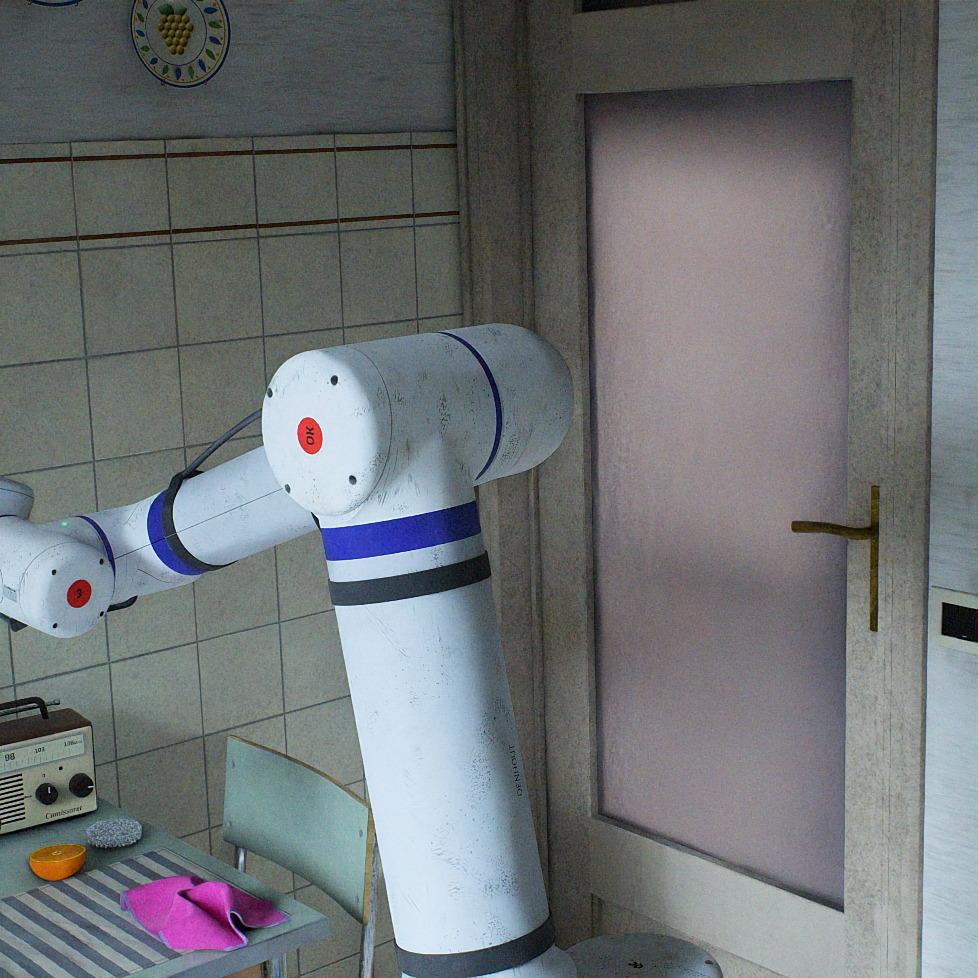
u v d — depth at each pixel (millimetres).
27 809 2427
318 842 2455
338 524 1422
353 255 2846
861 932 2661
